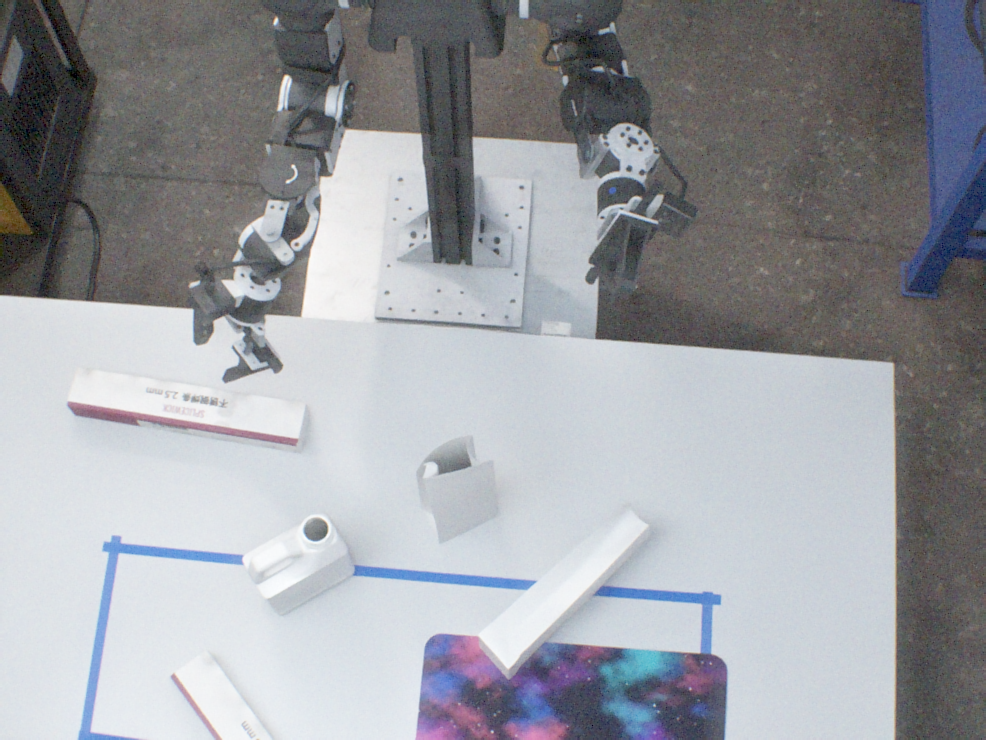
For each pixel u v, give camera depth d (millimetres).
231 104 2857
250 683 1738
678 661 1743
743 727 1717
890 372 1882
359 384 1879
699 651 1751
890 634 1756
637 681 1735
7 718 1720
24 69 2384
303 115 1701
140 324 1911
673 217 1622
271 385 1879
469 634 1760
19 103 2387
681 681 1734
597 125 1670
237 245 2743
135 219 2765
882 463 1837
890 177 2794
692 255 2732
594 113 1659
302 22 1597
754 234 2748
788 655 1748
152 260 2732
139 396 1831
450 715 1721
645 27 2920
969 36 2704
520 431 1855
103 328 1909
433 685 1734
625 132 1632
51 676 1740
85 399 1829
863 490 1824
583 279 2193
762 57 2894
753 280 2712
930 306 2693
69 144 2654
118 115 2851
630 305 2694
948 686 2432
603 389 1875
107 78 2883
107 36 2921
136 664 1746
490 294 2173
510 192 2236
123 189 2789
